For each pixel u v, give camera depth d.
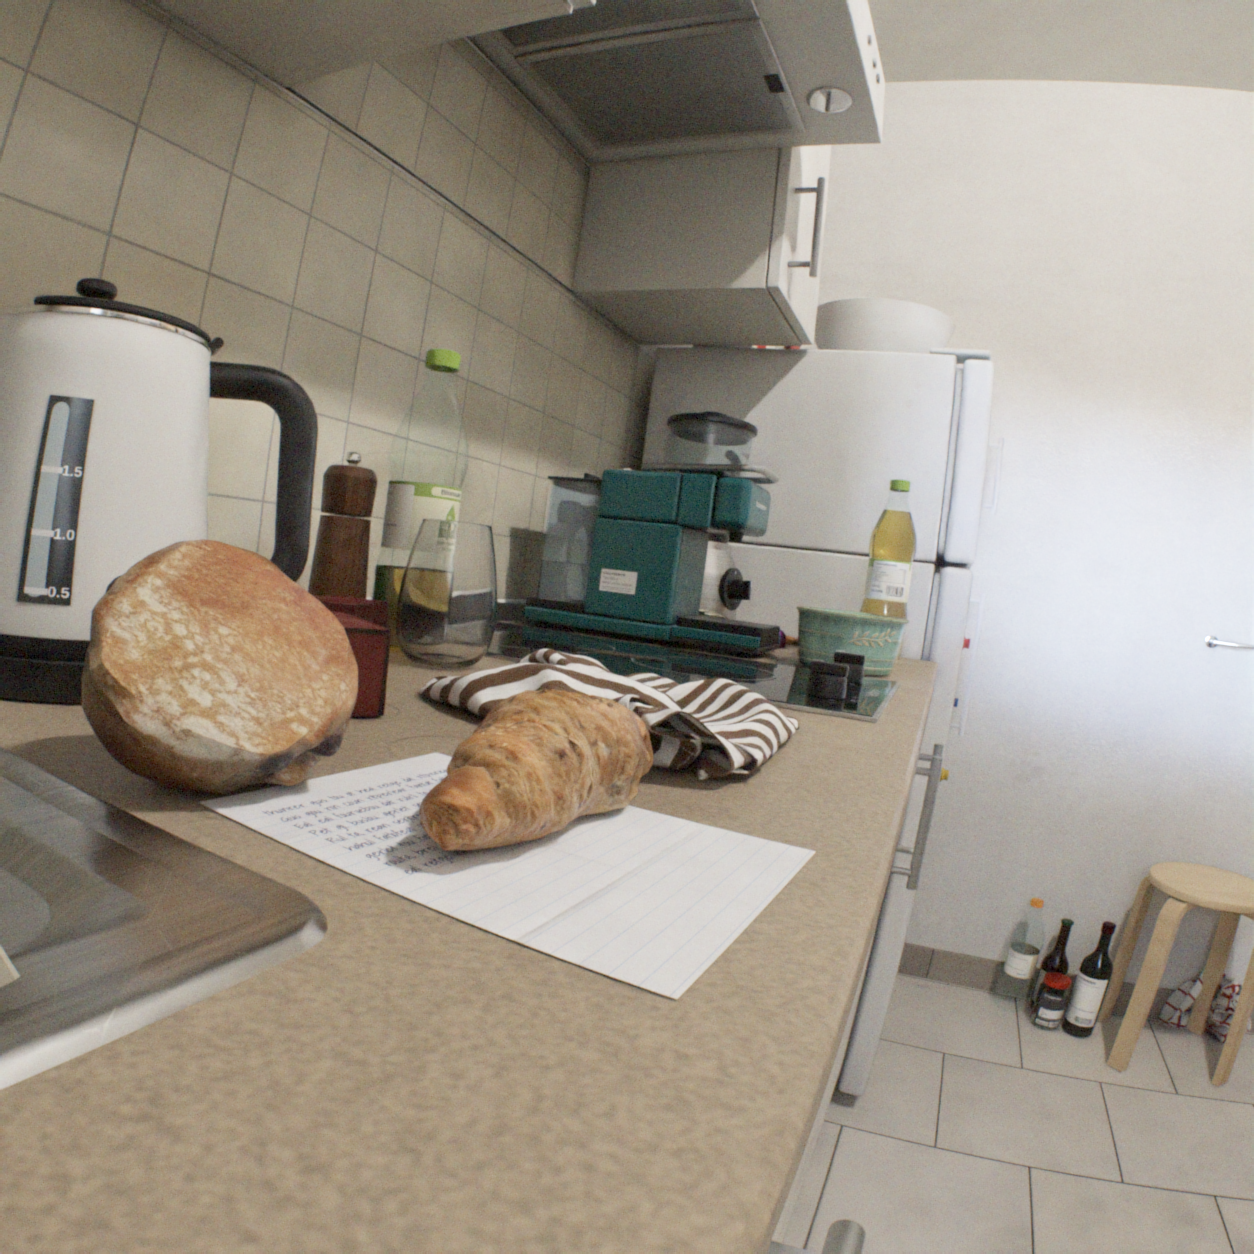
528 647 0.792
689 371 1.410
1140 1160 1.105
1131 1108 1.266
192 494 0.410
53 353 0.344
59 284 0.489
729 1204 0.104
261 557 0.296
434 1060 0.135
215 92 0.564
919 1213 1.015
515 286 1.037
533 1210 0.100
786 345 1.327
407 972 0.167
